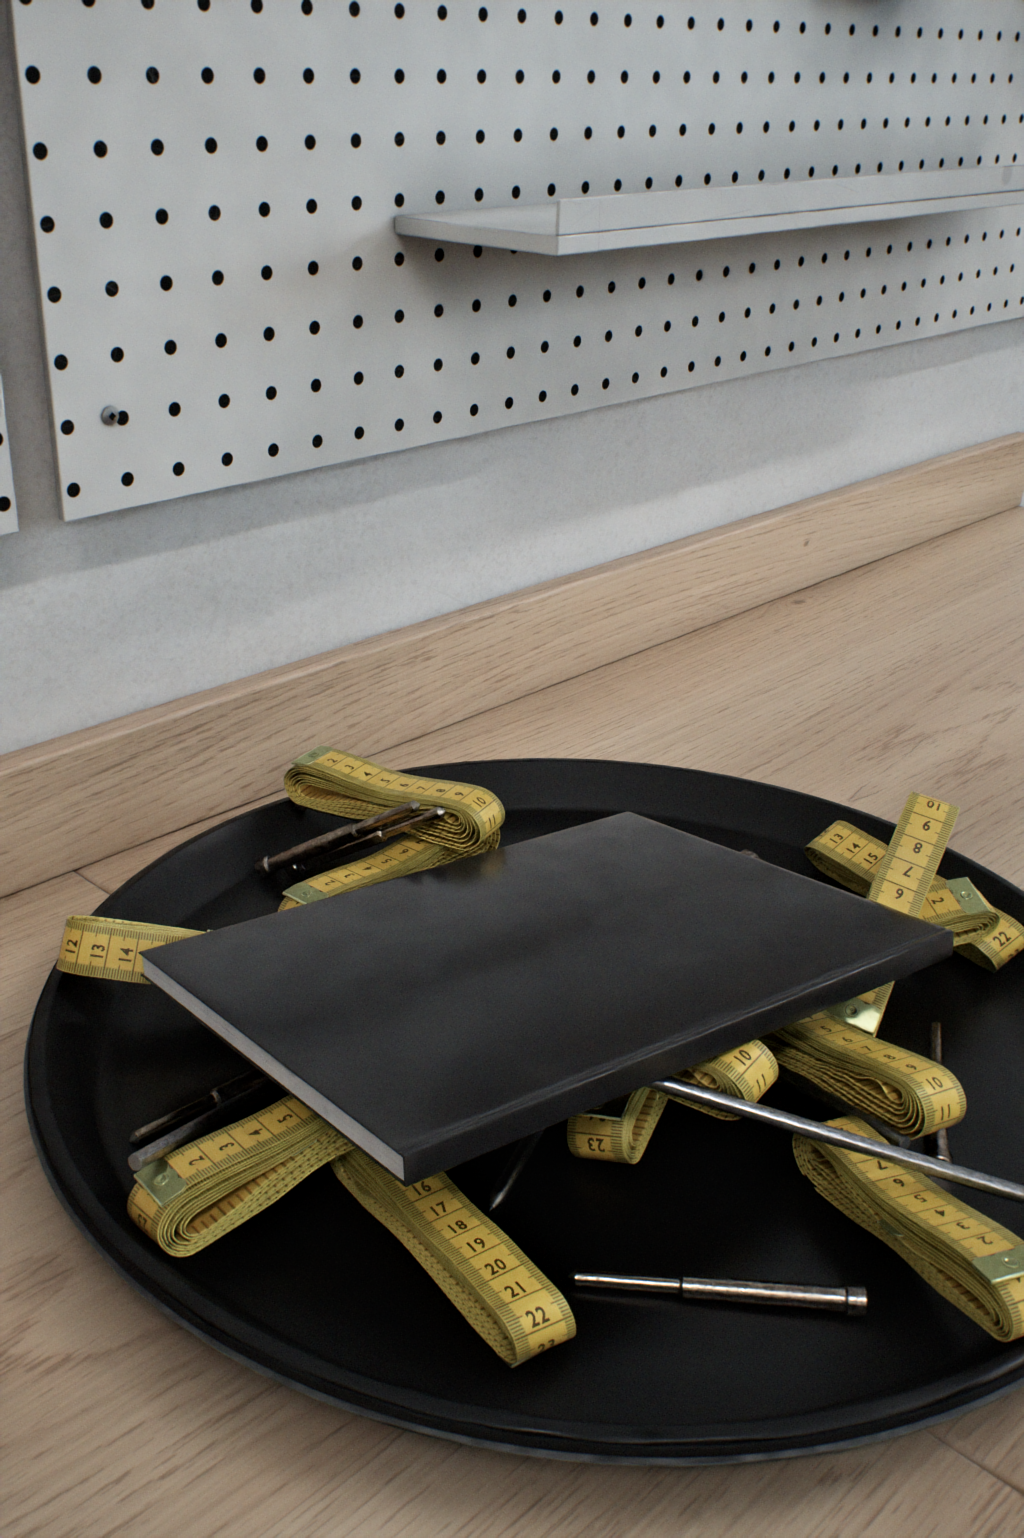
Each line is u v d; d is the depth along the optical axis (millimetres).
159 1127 500
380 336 689
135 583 664
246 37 589
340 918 550
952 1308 439
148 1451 394
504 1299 412
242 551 701
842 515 1043
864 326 979
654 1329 430
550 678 868
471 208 702
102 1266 453
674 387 857
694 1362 419
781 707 851
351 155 644
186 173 590
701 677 889
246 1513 378
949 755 797
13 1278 448
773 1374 416
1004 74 1000
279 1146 450
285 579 725
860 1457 397
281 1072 452
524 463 821
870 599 1023
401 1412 381
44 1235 464
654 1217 471
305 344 660
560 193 741
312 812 689
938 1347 426
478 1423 377
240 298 627
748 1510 382
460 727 817
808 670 903
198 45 576
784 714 842
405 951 520
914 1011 575
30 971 596
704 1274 450
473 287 720
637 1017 467
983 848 704
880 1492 387
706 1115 517
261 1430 401
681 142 792
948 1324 434
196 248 605
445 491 784
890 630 968
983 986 592
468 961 511
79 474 601
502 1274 421
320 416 679
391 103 650
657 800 720
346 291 666
